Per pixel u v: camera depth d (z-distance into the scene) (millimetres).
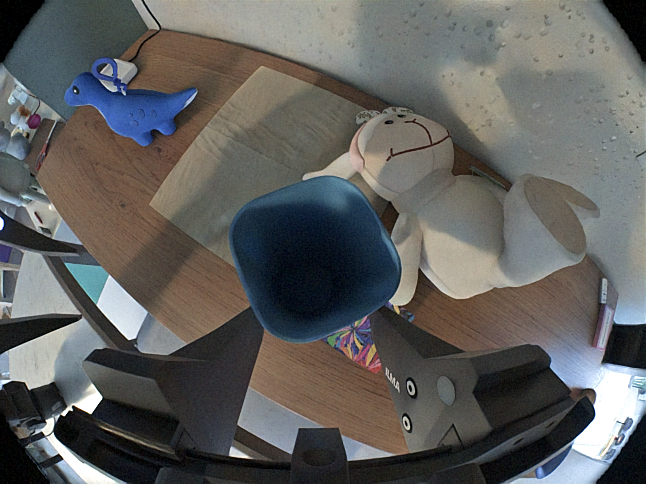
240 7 259
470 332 258
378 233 104
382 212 279
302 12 238
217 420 64
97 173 282
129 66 301
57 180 279
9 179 255
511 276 142
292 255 180
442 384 55
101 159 286
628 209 170
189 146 290
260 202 100
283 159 288
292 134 294
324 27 250
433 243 199
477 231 176
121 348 261
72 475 665
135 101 220
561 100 157
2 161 225
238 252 94
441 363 57
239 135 293
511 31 137
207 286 260
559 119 177
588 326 259
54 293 248
